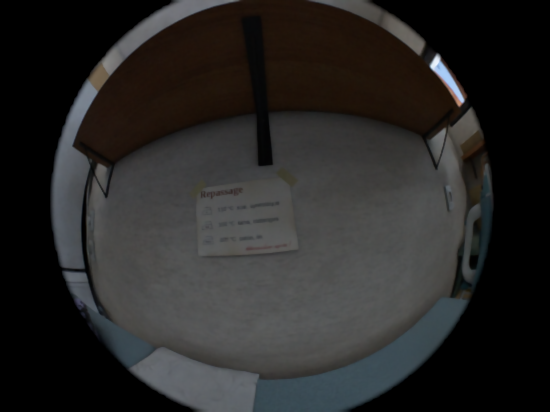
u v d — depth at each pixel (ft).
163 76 0.332
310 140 0.708
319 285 0.546
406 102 0.469
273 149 0.699
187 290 0.547
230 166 0.685
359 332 0.450
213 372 0.251
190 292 0.545
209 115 0.711
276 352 0.452
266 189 0.649
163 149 0.743
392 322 0.428
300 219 0.617
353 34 0.189
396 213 0.602
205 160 0.700
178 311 0.511
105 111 0.249
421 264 0.507
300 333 0.484
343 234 0.594
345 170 0.664
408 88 0.349
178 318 0.498
